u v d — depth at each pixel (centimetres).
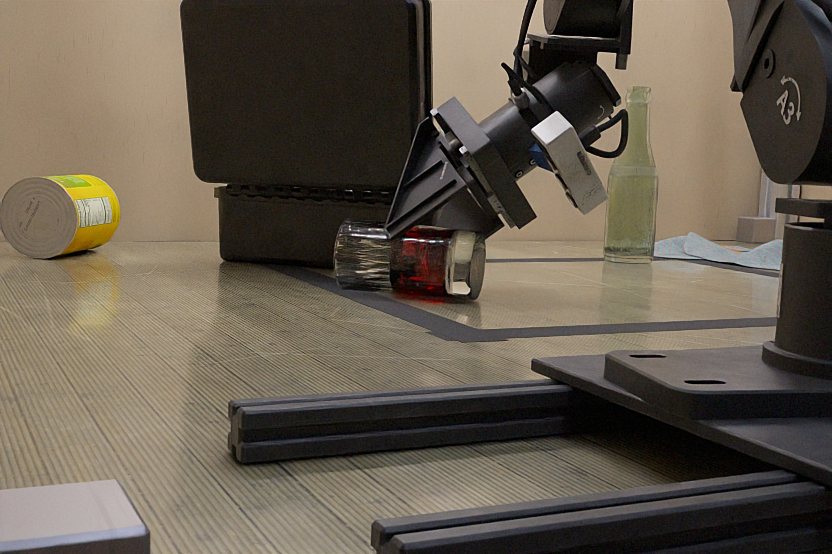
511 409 43.5
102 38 115.6
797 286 41.8
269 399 40.5
